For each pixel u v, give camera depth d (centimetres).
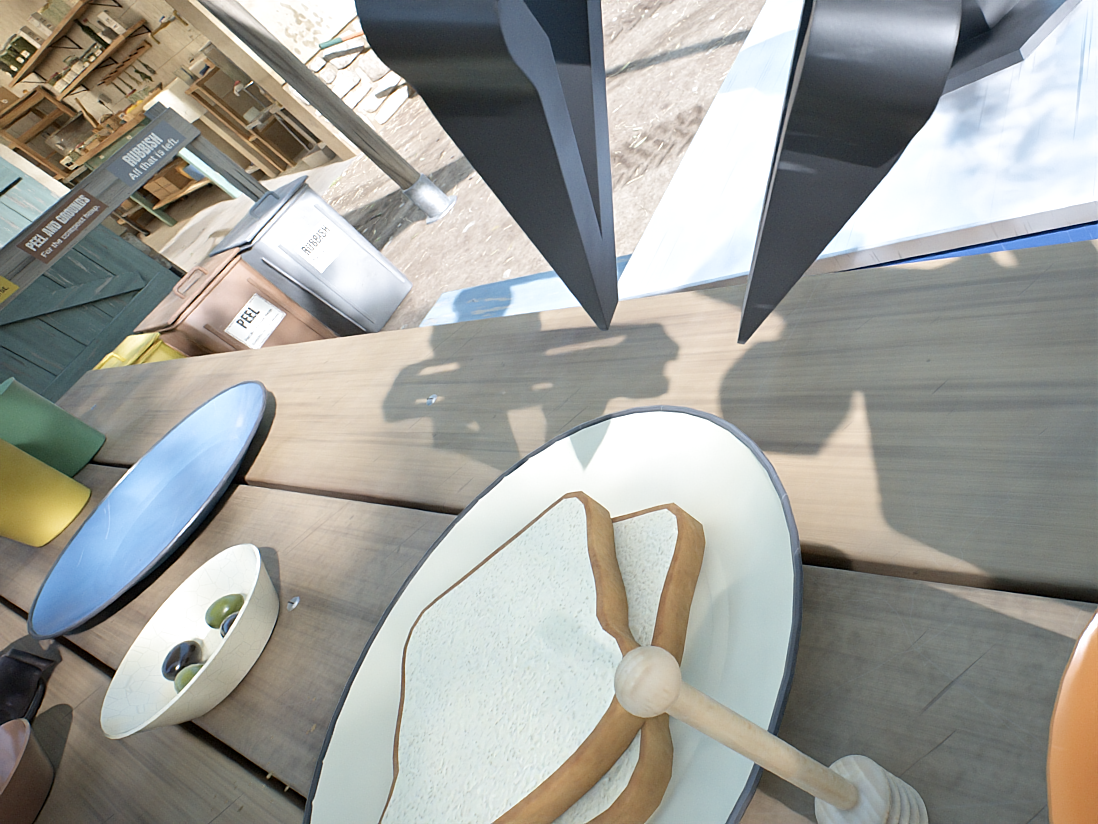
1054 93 47.1
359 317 280.4
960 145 48.8
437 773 26.3
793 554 25.6
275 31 476.7
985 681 22.1
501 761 24.9
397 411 53.3
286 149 637.6
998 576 24.1
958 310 31.9
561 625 27.4
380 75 525.6
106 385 106.2
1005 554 24.2
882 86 10.8
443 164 386.6
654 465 33.8
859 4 10.6
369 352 63.0
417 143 444.4
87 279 390.3
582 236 14.4
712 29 305.0
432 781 26.2
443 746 26.9
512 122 12.5
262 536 52.1
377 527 45.0
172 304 246.1
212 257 261.2
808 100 11.4
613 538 30.6
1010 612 23.0
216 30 456.3
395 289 291.8
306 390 65.1
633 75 319.8
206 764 39.1
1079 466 24.8
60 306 378.1
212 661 39.6
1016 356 28.9
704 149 67.8
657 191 238.0
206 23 454.3
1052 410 26.6
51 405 84.9
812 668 25.2
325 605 42.7
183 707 39.7
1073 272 30.0
